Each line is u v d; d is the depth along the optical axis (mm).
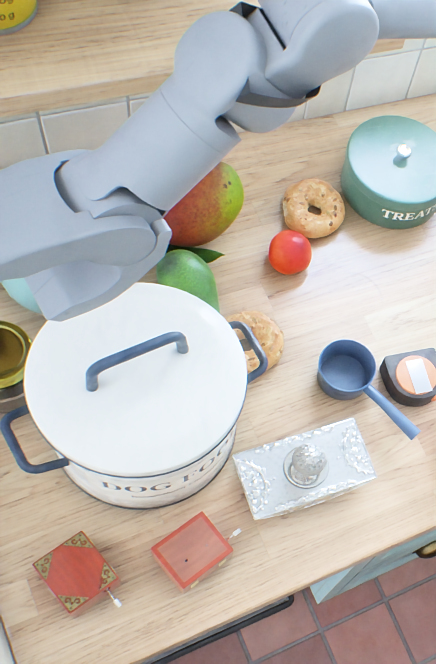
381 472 988
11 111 651
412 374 1008
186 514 906
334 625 1775
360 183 1073
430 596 1854
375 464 990
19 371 825
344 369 1026
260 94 564
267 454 924
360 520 957
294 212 1071
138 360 780
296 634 1743
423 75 1199
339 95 1152
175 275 945
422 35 621
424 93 1241
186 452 769
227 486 931
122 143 575
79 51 671
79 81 660
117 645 836
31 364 763
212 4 729
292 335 1029
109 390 763
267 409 981
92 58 672
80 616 837
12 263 560
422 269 1122
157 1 714
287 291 1052
